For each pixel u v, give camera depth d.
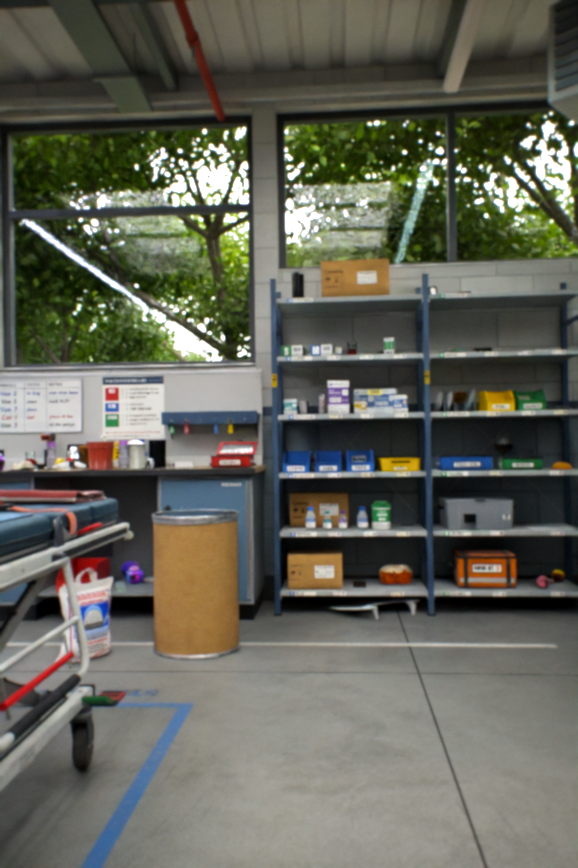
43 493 2.396
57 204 9.361
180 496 4.181
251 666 3.311
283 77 4.785
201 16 4.215
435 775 2.206
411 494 4.683
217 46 4.524
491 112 4.808
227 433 4.732
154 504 4.761
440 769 2.246
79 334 10.961
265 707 2.791
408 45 4.506
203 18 4.234
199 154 9.328
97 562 4.606
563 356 4.307
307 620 4.164
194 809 2.022
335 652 3.514
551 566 4.616
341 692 2.947
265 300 4.768
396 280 4.713
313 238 9.547
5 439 4.831
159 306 10.724
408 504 4.683
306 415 4.307
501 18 4.250
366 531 4.274
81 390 4.791
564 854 1.787
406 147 8.355
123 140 8.324
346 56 4.617
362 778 2.191
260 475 4.565
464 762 2.293
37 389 4.814
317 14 4.172
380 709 2.753
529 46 4.551
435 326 4.691
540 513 4.626
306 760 2.320
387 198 9.452
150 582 4.532
